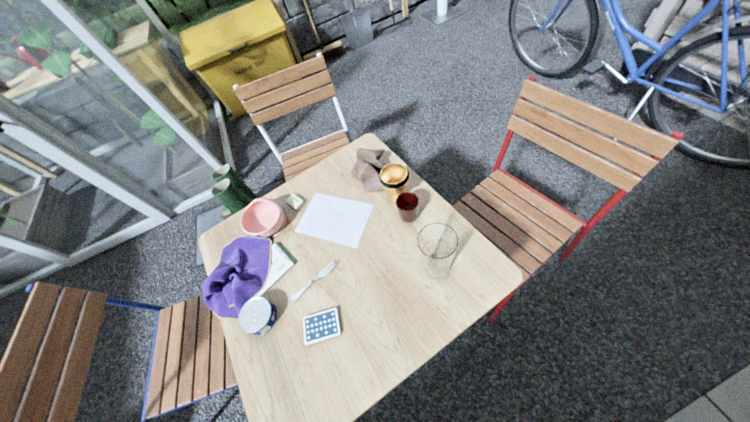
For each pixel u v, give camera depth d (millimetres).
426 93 2237
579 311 1229
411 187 853
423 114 2110
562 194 1544
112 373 1478
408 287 691
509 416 1085
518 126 995
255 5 2291
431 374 1207
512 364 1172
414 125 2064
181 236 1907
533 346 1192
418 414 1141
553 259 1368
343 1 2784
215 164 1871
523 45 2336
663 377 1061
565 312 1237
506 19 2597
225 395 1317
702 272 1221
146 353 1502
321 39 2957
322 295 721
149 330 1572
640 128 718
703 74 1315
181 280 1713
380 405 1182
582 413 1050
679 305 1173
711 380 1032
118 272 1841
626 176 798
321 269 762
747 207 1329
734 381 1020
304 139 2215
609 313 1204
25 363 728
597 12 1526
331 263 756
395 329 644
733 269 1206
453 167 1787
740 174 1419
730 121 1589
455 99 2133
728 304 1144
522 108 950
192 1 3031
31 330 765
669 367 1074
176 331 1049
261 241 846
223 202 1597
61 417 743
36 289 811
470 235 733
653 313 1175
